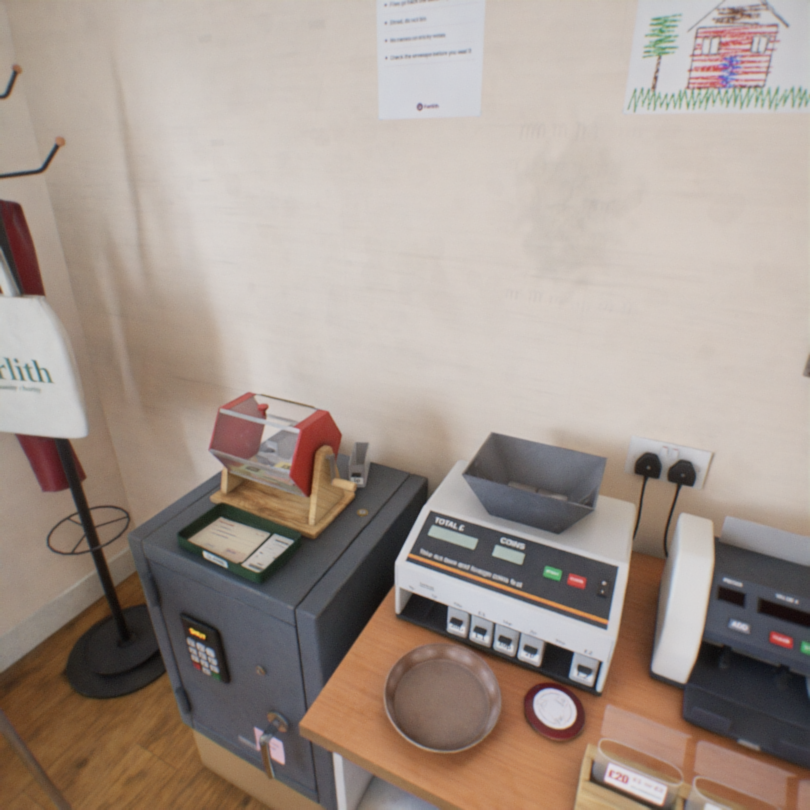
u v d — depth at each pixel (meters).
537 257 0.971
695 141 0.796
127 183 1.357
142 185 1.336
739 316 0.861
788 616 0.746
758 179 0.779
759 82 0.734
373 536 1.036
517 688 0.801
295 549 0.983
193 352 1.494
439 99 0.938
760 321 0.850
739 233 0.817
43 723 1.486
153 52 1.167
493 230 0.987
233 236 1.268
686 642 0.770
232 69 1.097
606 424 1.035
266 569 0.912
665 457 0.998
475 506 0.943
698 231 0.841
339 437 1.105
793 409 0.877
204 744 1.330
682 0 0.737
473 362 1.113
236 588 0.920
